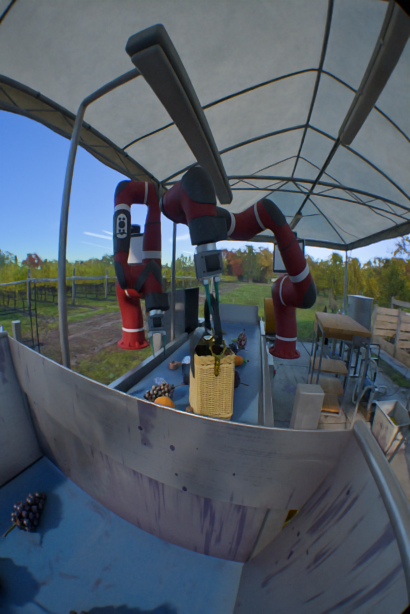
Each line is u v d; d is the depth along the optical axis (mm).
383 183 1470
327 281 24508
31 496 203
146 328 5840
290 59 812
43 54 362
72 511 241
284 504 157
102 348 3989
